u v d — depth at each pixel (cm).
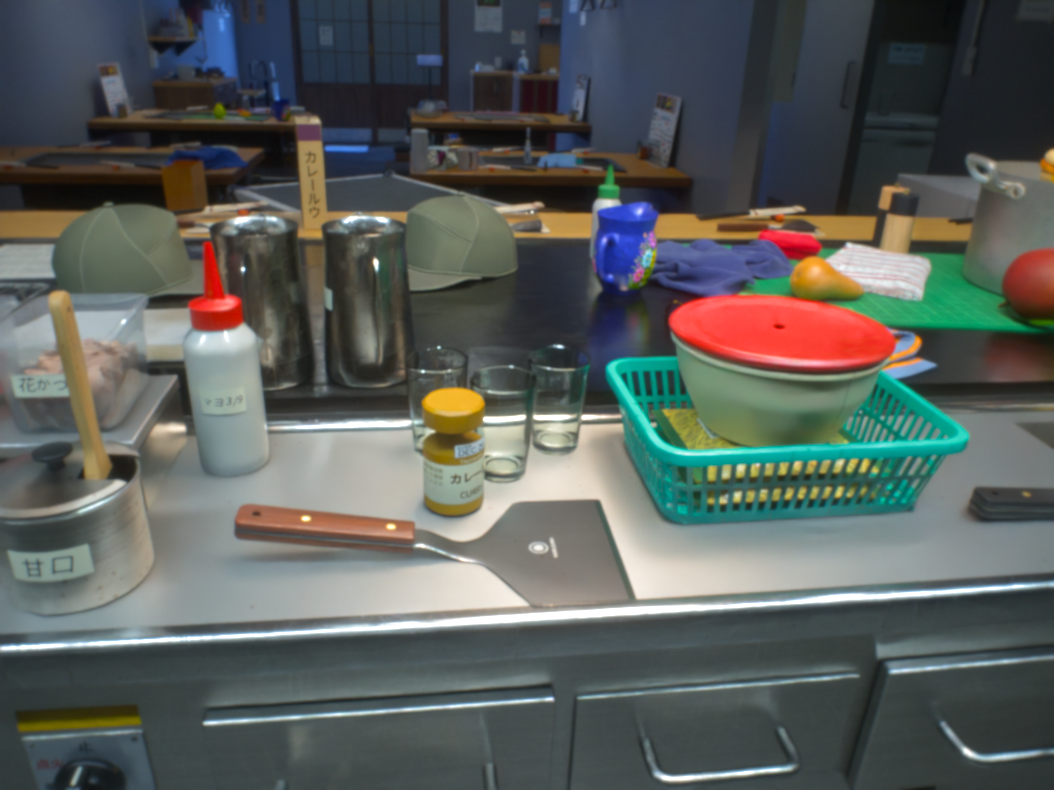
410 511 64.9
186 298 114.3
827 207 474.8
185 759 56.1
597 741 59.9
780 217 174.4
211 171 306.5
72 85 436.7
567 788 62.5
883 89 531.9
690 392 67.9
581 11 522.1
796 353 60.8
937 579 58.8
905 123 480.0
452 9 867.5
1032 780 72.6
